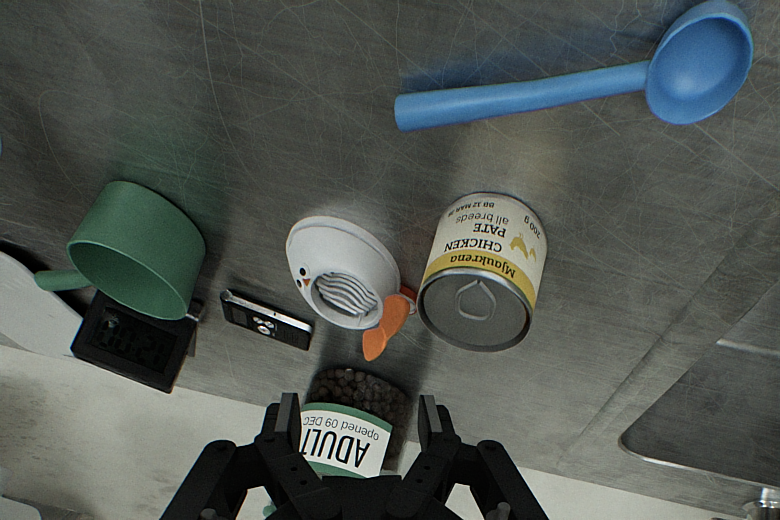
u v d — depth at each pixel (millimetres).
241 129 272
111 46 245
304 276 341
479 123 238
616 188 254
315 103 248
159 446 669
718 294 300
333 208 311
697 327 333
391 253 337
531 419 529
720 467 552
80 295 500
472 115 221
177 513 158
